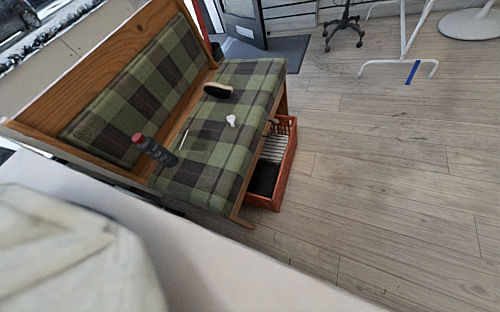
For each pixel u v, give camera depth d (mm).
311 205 955
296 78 1499
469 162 863
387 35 1471
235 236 978
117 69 630
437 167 889
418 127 1016
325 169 1035
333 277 780
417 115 1053
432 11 1470
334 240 848
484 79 1057
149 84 717
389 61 1155
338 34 1653
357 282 751
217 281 173
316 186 999
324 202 945
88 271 146
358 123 1130
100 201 267
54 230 171
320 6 1707
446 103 1044
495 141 879
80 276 142
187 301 171
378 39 1475
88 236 166
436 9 1452
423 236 770
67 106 530
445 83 1111
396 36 1437
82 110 568
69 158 736
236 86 827
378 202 879
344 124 1153
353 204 904
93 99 588
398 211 839
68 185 306
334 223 884
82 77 550
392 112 1106
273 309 151
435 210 804
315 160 1080
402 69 1254
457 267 696
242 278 168
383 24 1555
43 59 619
